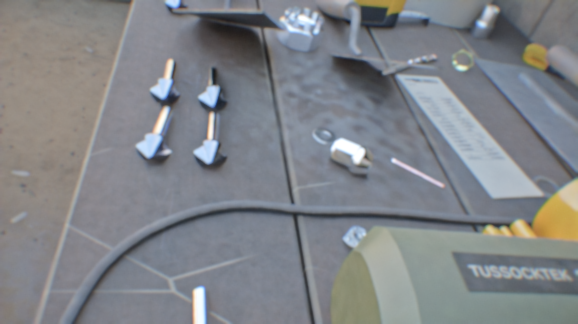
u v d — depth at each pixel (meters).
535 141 0.516
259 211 0.338
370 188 0.388
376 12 0.629
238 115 0.420
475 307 0.212
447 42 0.674
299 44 0.538
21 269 1.172
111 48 2.024
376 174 0.404
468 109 0.534
